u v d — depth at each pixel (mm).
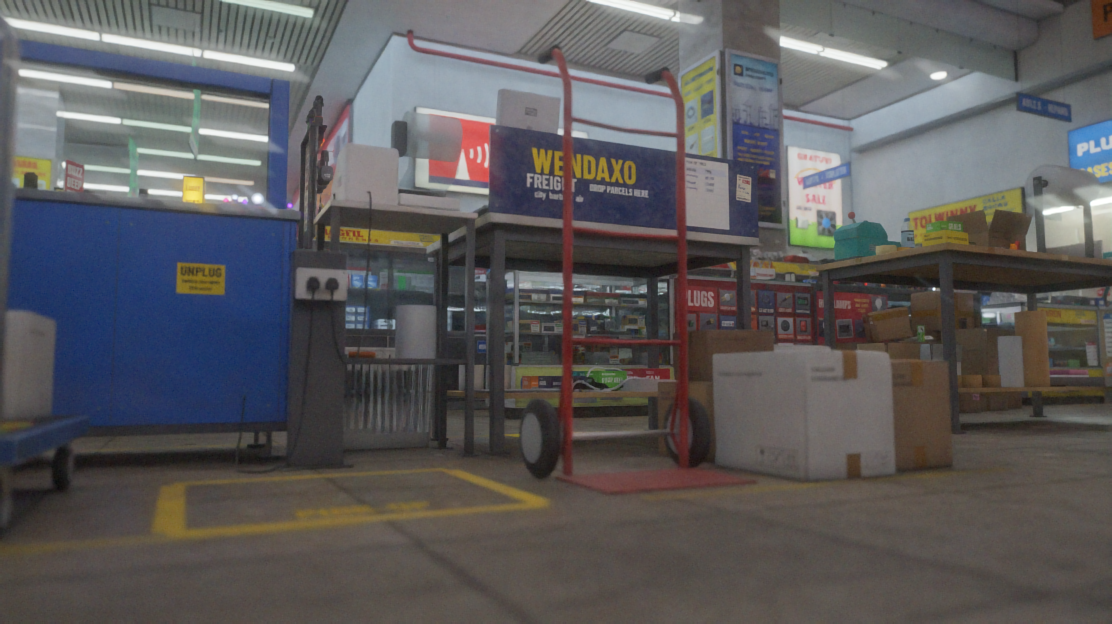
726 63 8161
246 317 2358
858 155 13558
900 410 2118
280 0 9498
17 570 1025
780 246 8343
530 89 11080
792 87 12412
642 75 11889
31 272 2129
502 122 2819
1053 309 6886
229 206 2352
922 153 12369
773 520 1370
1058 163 10419
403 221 2611
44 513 1457
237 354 2339
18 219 2125
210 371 2304
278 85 2651
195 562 1068
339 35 10361
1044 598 886
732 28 8288
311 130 4290
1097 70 9879
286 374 2397
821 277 6022
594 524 1337
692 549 1142
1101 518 1381
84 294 2179
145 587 941
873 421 1974
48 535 1253
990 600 878
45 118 12085
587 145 2739
